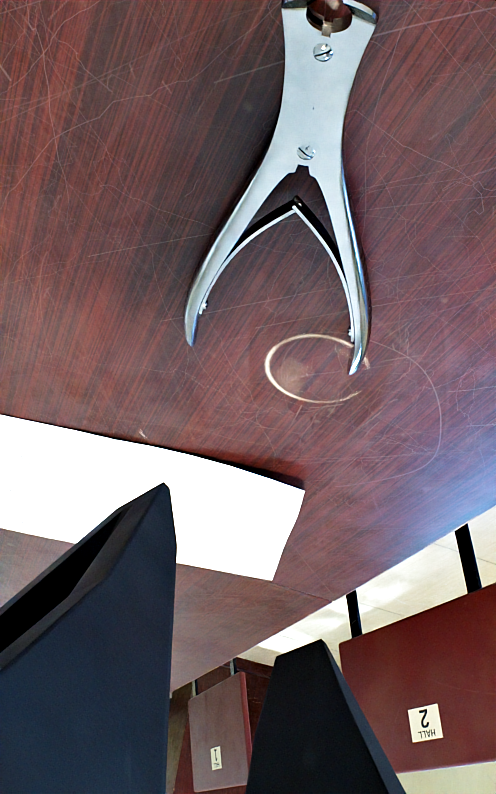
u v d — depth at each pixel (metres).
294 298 0.370
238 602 0.740
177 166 0.313
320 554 0.615
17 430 0.519
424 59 0.256
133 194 0.329
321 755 0.100
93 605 0.059
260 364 0.417
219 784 1.524
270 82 0.274
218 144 0.301
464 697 0.956
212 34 0.260
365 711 1.141
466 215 0.311
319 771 0.099
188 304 0.360
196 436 0.491
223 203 0.326
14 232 0.360
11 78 0.286
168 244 0.352
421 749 1.008
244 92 0.279
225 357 0.417
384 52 0.256
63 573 0.089
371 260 0.341
